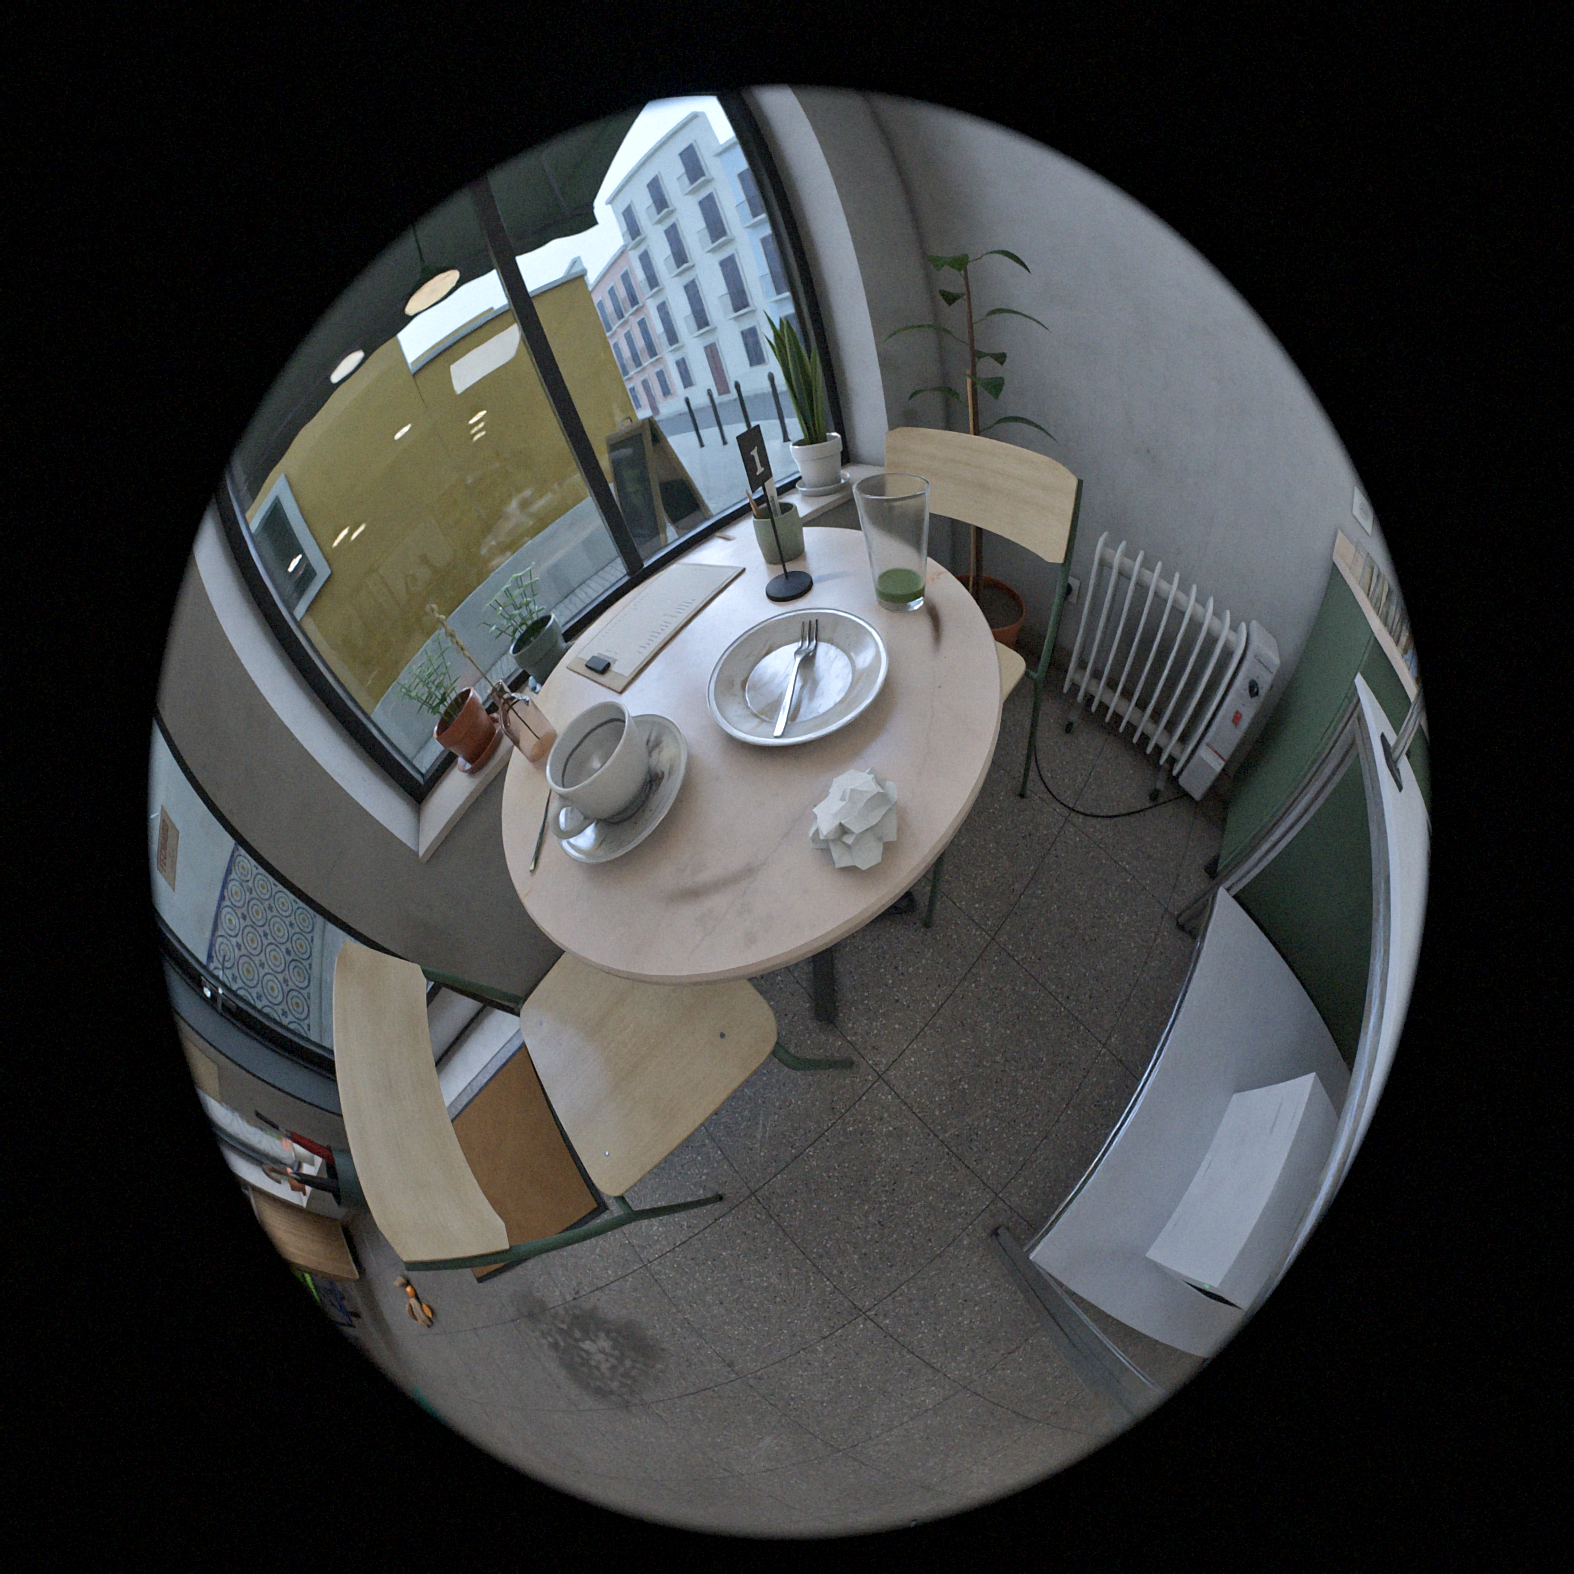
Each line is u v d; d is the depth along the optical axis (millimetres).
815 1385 389
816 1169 726
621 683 440
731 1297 573
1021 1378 249
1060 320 396
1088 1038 699
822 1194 692
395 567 1565
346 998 259
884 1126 745
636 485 1654
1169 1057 446
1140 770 967
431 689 536
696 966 260
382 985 332
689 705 391
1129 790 951
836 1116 781
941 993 862
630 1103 477
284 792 303
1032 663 1272
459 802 635
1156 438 444
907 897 949
